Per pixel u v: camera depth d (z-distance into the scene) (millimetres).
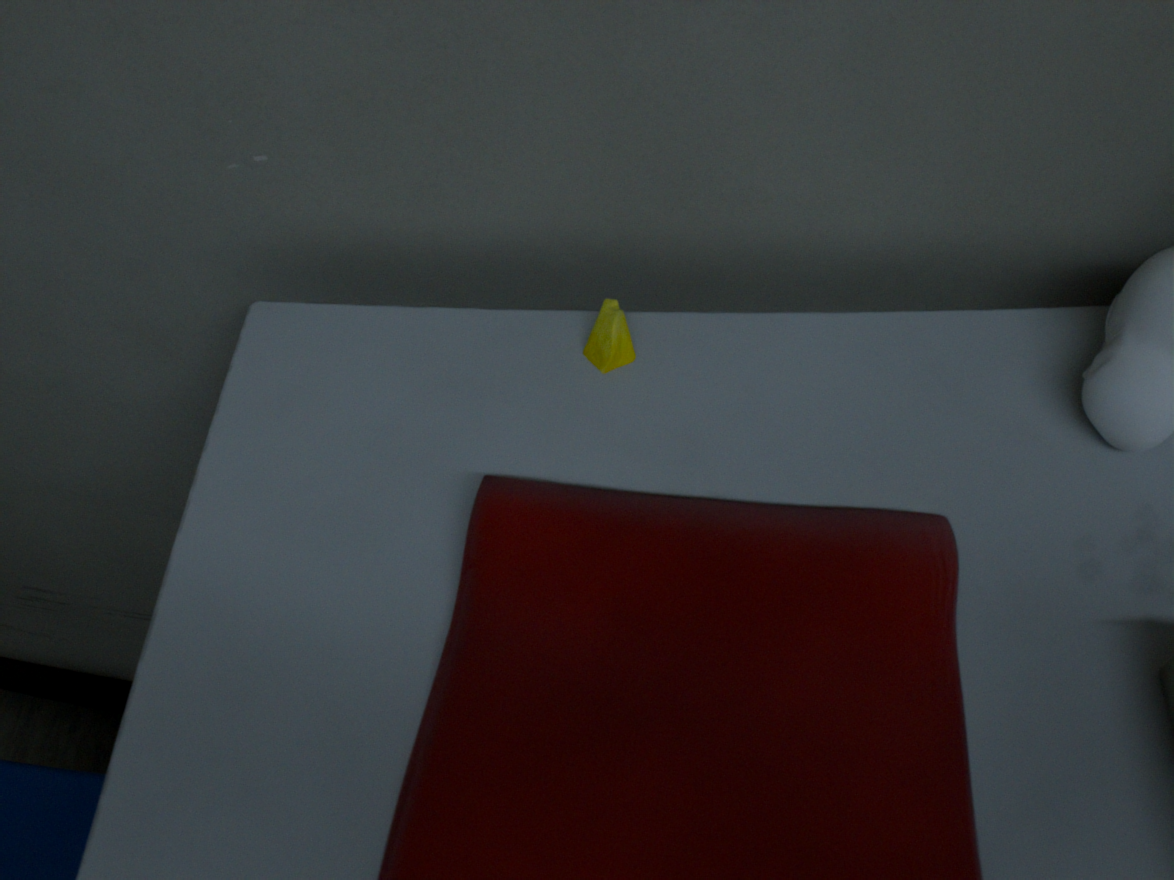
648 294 588
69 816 580
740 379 508
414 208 567
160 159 564
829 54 482
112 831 335
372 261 593
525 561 418
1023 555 402
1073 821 305
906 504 436
